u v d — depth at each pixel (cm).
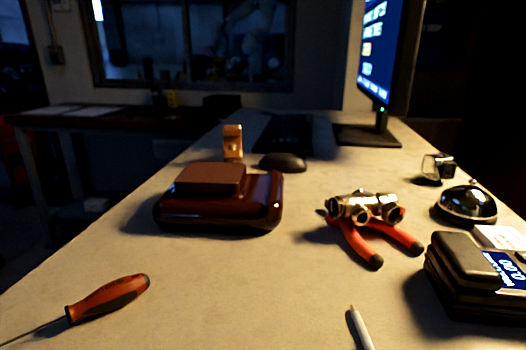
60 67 216.1
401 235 41.5
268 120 114.9
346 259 38.9
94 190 246.8
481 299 28.7
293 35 191.4
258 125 107.2
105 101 220.6
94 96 220.4
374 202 43.7
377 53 79.8
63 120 174.0
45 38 210.3
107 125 171.5
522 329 29.2
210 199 44.3
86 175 240.9
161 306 31.6
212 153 78.1
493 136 155.3
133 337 28.2
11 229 233.7
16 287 33.9
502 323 29.4
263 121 113.2
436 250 33.8
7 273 188.2
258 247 41.1
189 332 28.7
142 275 32.5
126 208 50.9
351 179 63.0
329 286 34.4
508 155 142.9
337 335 28.5
